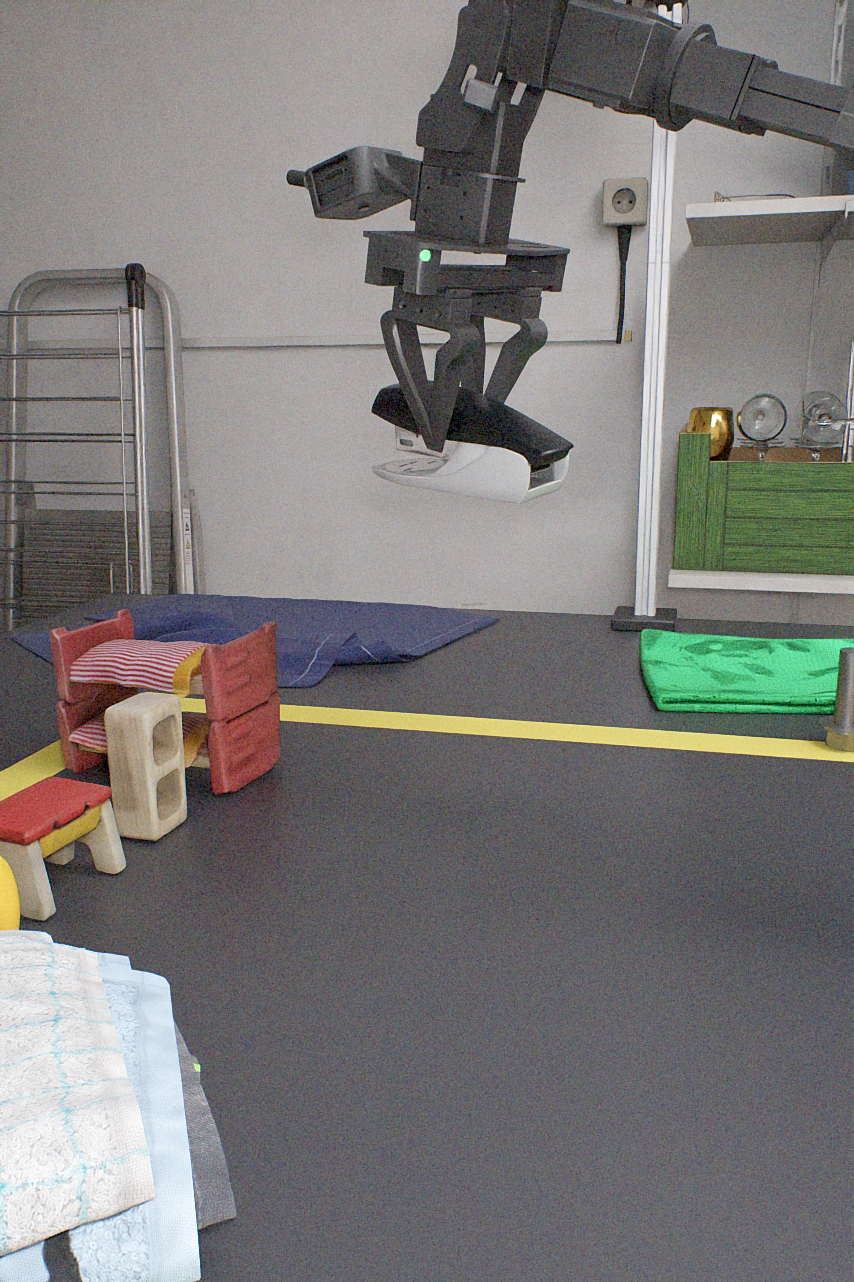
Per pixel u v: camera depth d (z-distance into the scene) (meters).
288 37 1.954
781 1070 0.401
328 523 2.150
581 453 1.993
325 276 2.037
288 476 2.148
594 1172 0.352
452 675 0.916
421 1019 0.434
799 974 0.464
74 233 2.144
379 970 0.470
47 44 2.069
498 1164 0.356
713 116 0.511
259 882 0.551
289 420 2.121
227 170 2.037
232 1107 0.384
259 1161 0.358
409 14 1.894
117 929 0.507
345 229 2.007
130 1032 0.347
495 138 0.571
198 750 0.665
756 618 1.982
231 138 2.022
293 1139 0.368
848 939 0.491
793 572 1.605
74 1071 0.302
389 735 0.768
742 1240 0.325
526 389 1.991
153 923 0.512
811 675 0.871
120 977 0.379
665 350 1.011
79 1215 0.261
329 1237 0.327
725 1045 0.416
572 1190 0.344
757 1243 0.323
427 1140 0.367
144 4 2.006
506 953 0.482
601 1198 0.341
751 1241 0.324
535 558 2.060
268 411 2.127
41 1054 0.310
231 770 0.658
